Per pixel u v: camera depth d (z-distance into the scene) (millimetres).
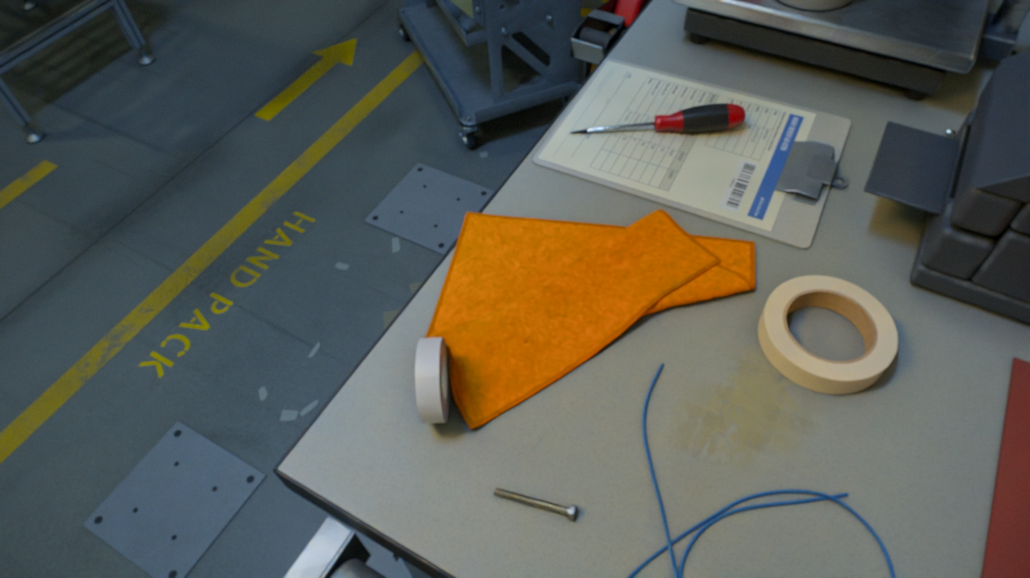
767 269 680
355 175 2089
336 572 527
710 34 895
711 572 506
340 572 525
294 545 1403
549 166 783
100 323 1782
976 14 791
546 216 739
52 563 1401
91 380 1674
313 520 1434
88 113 2349
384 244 1908
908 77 807
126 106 2363
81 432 1586
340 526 554
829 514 528
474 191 2016
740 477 550
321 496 556
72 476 1519
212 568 1382
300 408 1600
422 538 532
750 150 784
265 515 1445
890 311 642
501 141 2156
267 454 1531
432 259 1866
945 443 559
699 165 772
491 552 523
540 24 1905
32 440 1579
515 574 512
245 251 1914
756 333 634
